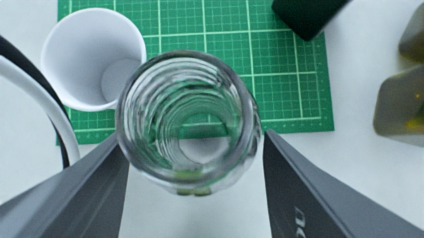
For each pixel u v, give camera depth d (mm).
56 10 309
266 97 297
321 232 56
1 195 287
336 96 300
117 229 84
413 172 291
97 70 280
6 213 50
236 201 287
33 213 50
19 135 294
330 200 57
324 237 55
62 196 55
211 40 304
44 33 306
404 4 312
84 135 292
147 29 305
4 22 307
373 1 312
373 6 311
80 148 292
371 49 306
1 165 290
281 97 297
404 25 309
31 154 291
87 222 63
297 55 302
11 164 290
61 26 210
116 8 307
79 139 291
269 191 90
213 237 283
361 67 303
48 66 209
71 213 56
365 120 297
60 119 106
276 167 83
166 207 286
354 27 308
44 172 289
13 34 306
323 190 60
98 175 69
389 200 288
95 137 292
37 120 295
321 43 304
